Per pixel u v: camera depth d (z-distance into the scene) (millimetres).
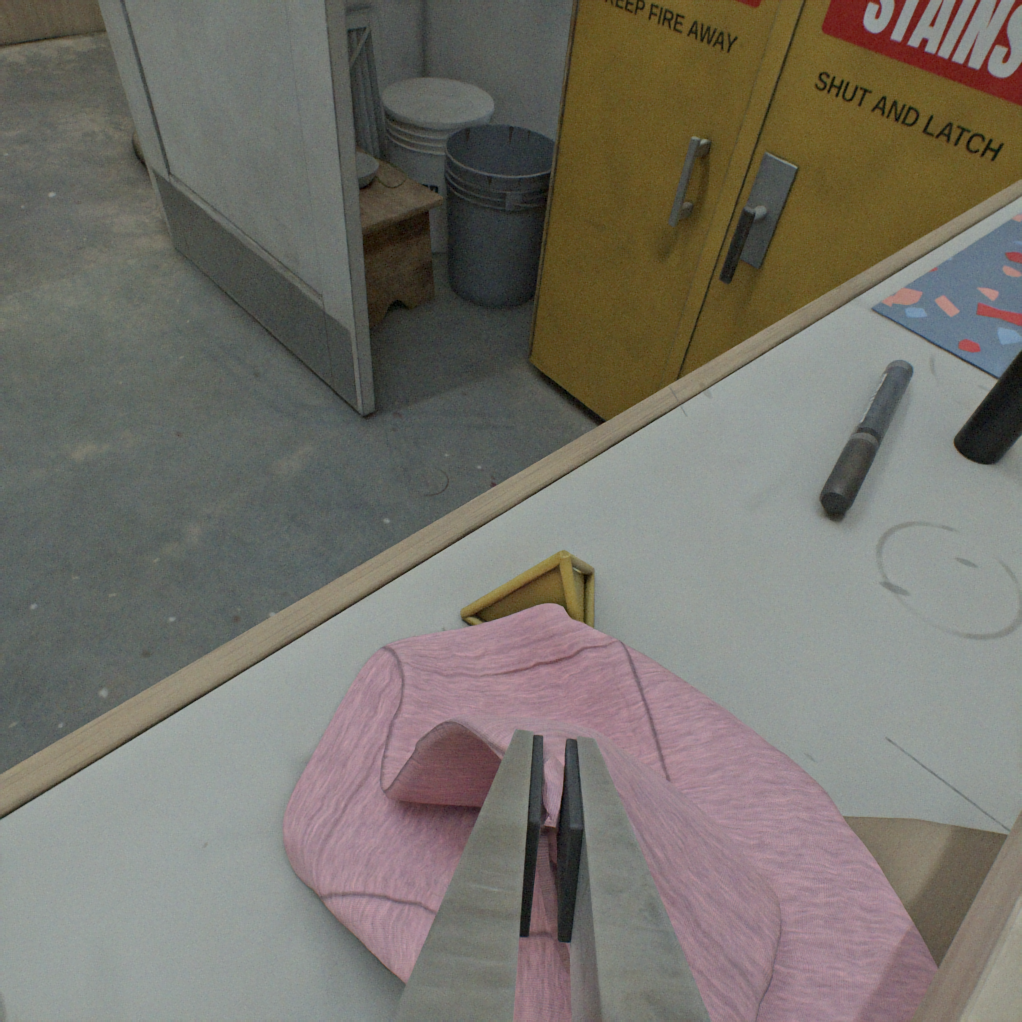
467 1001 67
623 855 95
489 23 1928
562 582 263
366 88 2063
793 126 1017
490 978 70
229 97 1386
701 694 240
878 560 332
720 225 1174
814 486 359
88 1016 201
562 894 106
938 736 277
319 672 273
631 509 340
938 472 373
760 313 1198
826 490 337
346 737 255
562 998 170
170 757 248
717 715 233
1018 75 805
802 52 963
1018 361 346
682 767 227
